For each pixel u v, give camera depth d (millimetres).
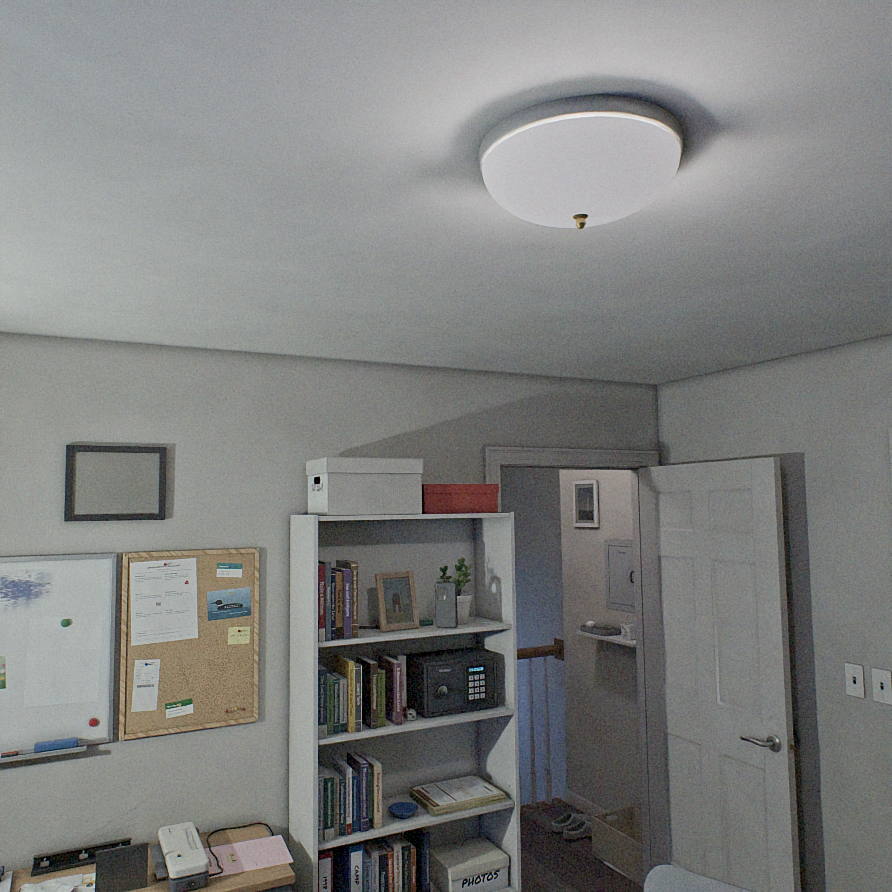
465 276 1933
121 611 2560
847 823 2774
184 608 2640
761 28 938
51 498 2491
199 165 1291
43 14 894
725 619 3106
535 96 1087
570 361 3091
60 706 2446
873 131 1203
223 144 1218
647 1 885
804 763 2941
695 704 3247
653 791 3477
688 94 1087
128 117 1131
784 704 2829
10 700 2385
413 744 2977
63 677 2456
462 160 1285
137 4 879
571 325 2473
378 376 3057
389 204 1468
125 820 2516
